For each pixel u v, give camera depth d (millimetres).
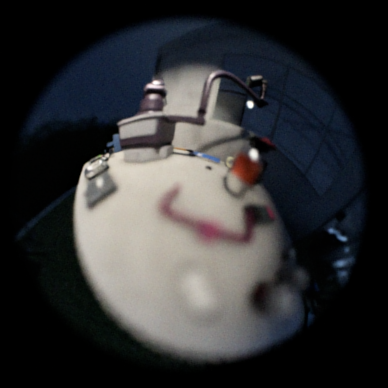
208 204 135
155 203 117
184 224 99
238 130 355
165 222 97
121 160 244
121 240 61
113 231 64
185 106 377
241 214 128
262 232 96
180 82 197
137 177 162
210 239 78
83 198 70
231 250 76
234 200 157
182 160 288
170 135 263
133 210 98
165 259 62
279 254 51
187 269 56
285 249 54
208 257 69
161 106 156
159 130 173
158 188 145
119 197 108
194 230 96
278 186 370
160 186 150
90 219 55
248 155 108
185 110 405
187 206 125
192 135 539
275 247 66
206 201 140
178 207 120
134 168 194
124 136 172
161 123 160
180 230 93
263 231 98
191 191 154
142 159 221
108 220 71
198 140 547
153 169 200
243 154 117
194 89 236
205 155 391
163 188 147
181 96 310
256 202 170
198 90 236
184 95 298
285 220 404
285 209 379
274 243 73
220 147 504
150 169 198
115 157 282
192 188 162
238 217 122
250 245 79
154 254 63
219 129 419
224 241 86
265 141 105
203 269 57
